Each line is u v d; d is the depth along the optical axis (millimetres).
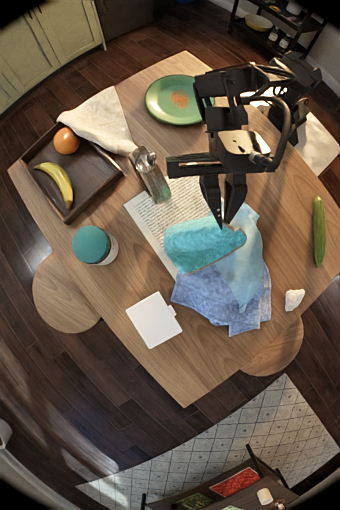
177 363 603
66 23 984
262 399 1326
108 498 1261
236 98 275
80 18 1009
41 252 1378
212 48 1468
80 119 618
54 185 623
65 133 562
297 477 1271
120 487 1274
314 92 1453
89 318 906
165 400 1332
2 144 1419
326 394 1328
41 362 1340
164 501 1126
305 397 1329
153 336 509
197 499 1113
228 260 573
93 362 1344
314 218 608
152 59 1457
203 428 1320
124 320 609
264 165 203
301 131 812
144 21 1397
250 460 1152
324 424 1312
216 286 566
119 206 624
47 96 1440
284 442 1302
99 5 1007
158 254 618
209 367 603
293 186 629
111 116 638
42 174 624
